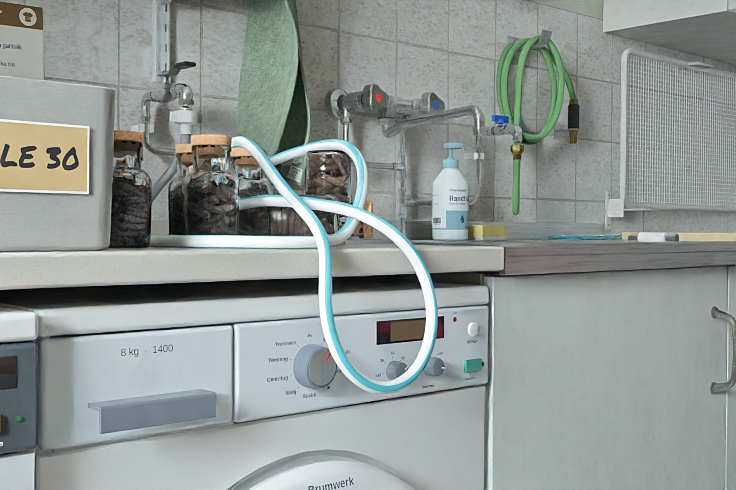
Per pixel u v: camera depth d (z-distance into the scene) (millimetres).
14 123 818
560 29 2296
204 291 1082
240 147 1203
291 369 1013
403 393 1125
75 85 856
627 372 1444
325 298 972
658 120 2537
